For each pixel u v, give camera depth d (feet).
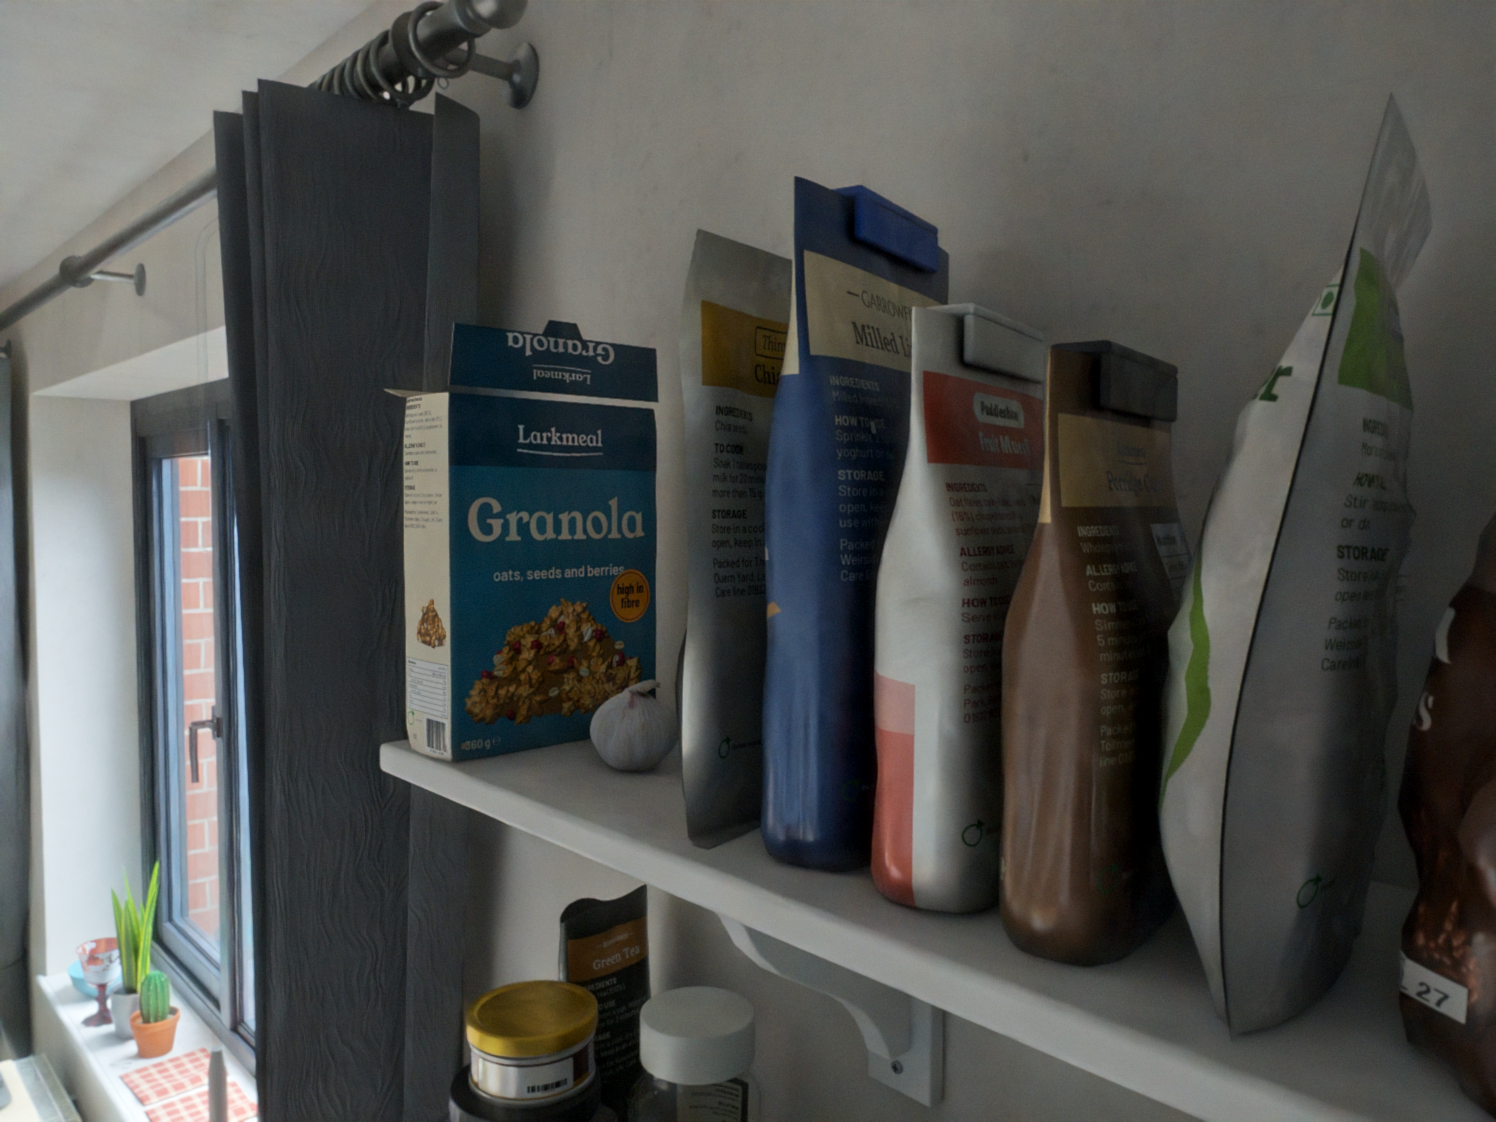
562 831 1.758
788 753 1.474
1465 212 1.380
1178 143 1.649
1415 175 1.087
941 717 1.291
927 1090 2.012
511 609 2.149
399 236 2.898
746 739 1.676
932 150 1.985
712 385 1.593
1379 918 1.332
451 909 3.086
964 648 1.286
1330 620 1.008
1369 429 0.988
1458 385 1.392
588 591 2.275
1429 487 1.419
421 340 2.952
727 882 1.466
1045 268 1.822
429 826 2.997
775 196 2.285
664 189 2.554
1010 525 1.385
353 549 2.899
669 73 2.527
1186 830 1.082
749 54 2.329
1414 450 1.431
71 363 7.071
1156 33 1.669
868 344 1.526
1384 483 1.050
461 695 2.084
